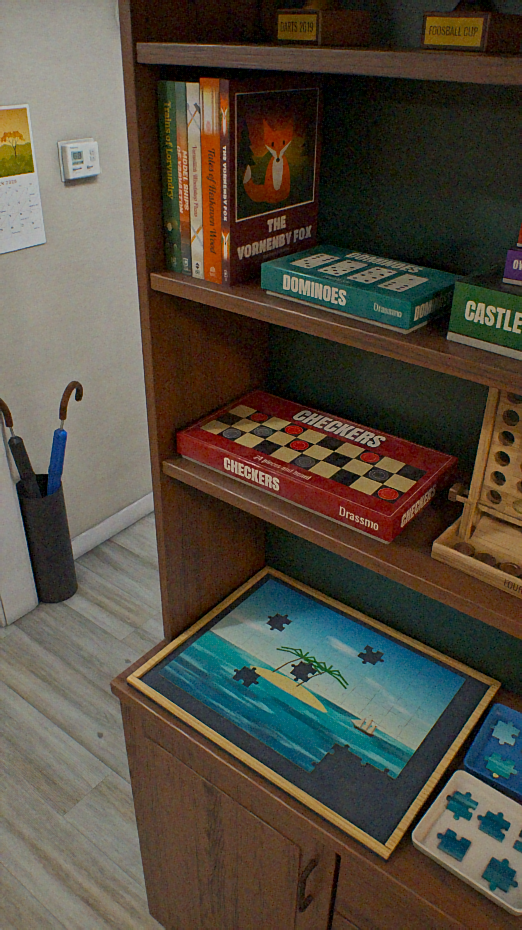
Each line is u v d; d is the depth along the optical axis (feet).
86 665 7.821
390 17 2.935
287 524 3.256
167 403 3.537
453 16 2.274
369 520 3.068
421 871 3.125
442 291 2.633
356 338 2.623
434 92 2.953
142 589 8.896
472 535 3.096
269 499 3.363
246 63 2.439
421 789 3.444
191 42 2.743
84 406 8.669
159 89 2.820
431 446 3.675
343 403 3.912
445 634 4.133
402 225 3.284
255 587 4.676
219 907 4.440
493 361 2.379
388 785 3.461
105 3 7.066
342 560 4.406
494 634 3.913
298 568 4.686
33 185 7.113
